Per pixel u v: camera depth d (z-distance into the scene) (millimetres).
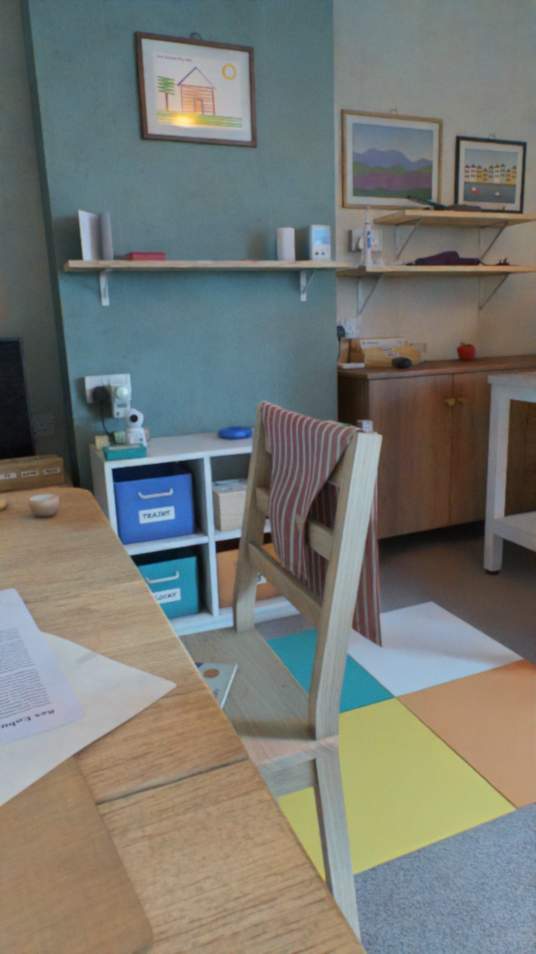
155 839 336
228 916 291
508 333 3161
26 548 794
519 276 3118
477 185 2916
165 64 2038
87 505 980
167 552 2319
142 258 2044
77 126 1984
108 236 1986
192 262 2055
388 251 2817
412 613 2223
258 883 308
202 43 2062
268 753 845
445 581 2494
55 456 2183
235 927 286
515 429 2736
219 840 334
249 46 2119
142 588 658
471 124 2850
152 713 445
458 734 1572
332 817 905
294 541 975
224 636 1165
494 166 2930
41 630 574
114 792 371
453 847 1245
